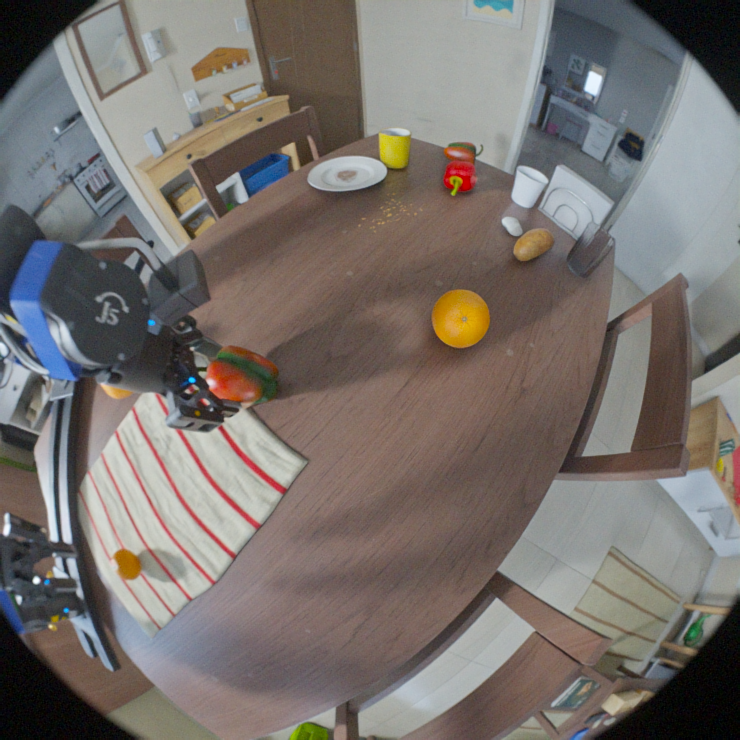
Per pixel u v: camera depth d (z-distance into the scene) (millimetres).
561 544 771
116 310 102
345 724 132
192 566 237
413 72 1310
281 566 247
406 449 304
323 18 843
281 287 415
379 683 212
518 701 70
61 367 89
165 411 333
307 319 386
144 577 218
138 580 213
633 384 1038
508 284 400
